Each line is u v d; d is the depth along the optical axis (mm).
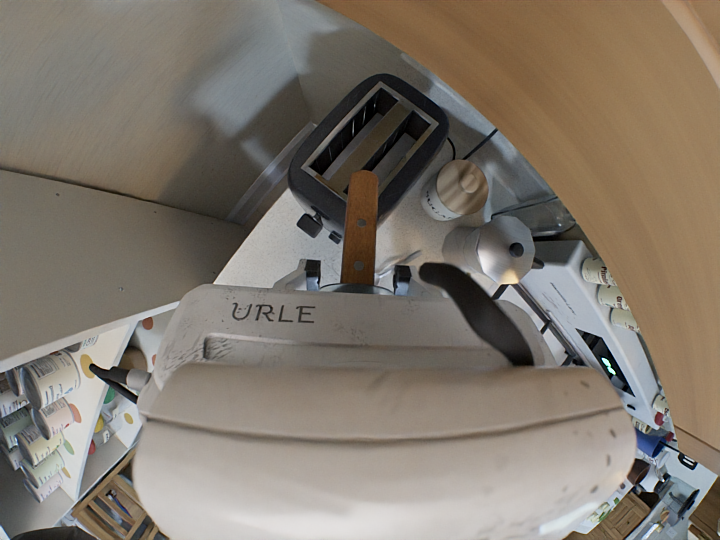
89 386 304
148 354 620
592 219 55
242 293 140
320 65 653
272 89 762
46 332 154
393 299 148
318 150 336
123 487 1075
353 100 333
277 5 461
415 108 338
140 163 520
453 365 118
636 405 498
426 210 520
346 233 200
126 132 415
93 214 353
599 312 395
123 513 909
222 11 367
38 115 192
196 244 672
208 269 612
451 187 415
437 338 128
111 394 455
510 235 371
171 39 333
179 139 590
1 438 190
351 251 196
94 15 159
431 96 463
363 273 192
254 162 1057
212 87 546
